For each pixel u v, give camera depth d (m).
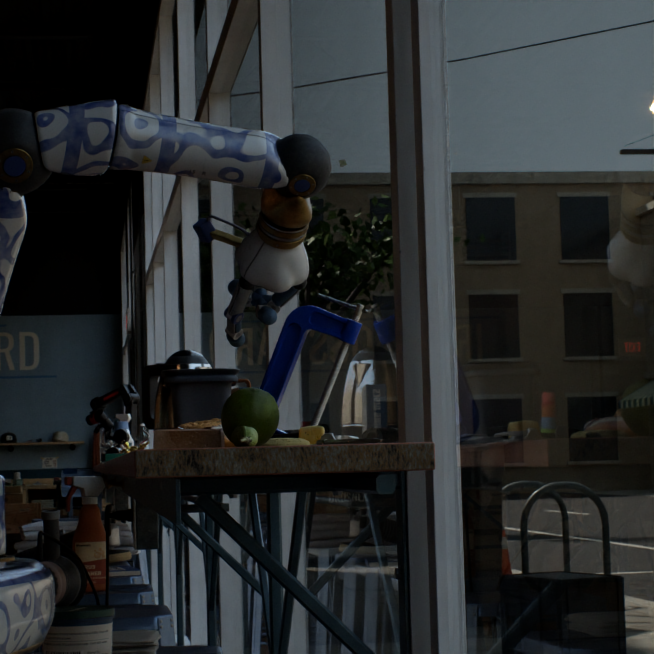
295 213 2.030
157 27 9.513
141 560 7.072
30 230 19.516
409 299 2.371
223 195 5.805
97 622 2.631
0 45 12.588
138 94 12.344
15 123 1.920
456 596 2.268
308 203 2.047
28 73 14.087
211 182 5.803
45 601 2.000
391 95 2.412
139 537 3.942
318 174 2.004
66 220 19.576
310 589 14.857
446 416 2.284
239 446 2.096
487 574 11.228
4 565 1.986
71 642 2.615
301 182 2.002
